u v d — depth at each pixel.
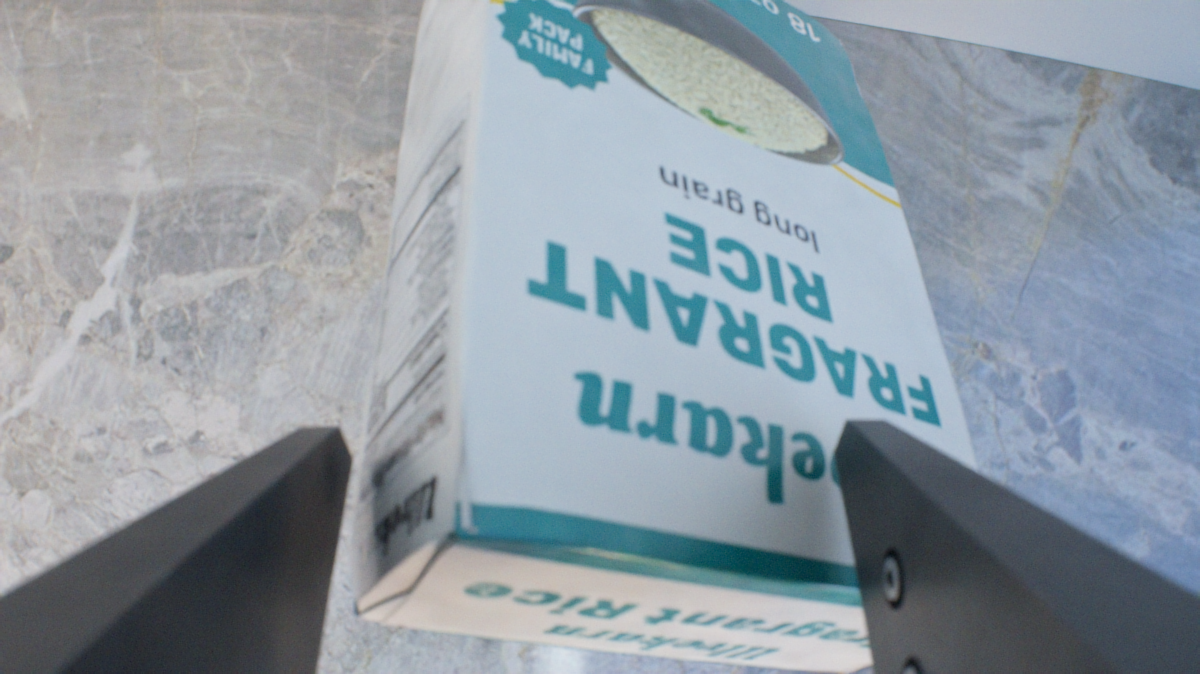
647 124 0.171
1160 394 0.403
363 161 0.422
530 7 0.171
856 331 0.173
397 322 0.150
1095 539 0.087
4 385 0.424
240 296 0.421
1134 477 0.402
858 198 0.202
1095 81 0.411
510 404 0.120
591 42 0.176
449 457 0.115
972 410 0.407
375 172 0.422
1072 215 0.409
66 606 0.073
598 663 0.407
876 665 0.122
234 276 0.422
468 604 0.130
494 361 0.121
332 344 0.419
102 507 0.419
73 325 0.424
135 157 0.427
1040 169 0.411
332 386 0.418
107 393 0.422
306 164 0.423
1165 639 0.065
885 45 0.416
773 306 0.162
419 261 0.148
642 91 0.176
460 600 0.129
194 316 0.422
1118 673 0.061
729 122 0.187
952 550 0.095
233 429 0.418
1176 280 0.406
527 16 0.169
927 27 0.406
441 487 0.114
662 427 0.131
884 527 0.119
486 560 0.115
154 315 0.423
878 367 0.171
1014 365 0.407
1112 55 0.393
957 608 0.093
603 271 0.142
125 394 0.421
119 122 0.428
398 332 0.148
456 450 0.115
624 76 0.175
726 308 0.154
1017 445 0.405
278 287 0.421
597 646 0.155
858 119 0.226
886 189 0.214
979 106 0.413
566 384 0.126
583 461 0.120
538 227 0.139
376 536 0.129
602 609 0.135
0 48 0.433
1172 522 0.400
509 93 0.153
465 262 0.129
